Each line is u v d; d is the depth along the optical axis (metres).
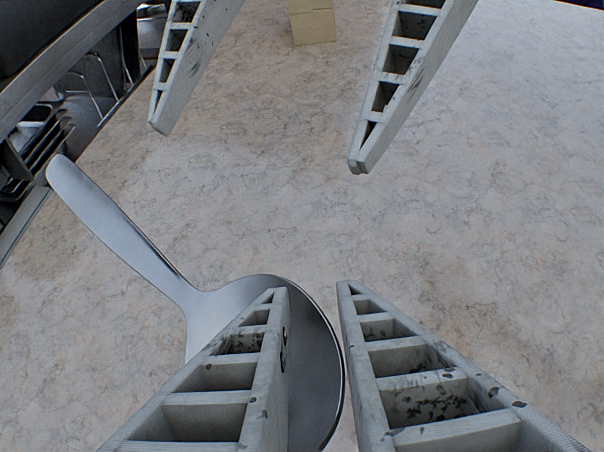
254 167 0.593
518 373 0.385
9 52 0.620
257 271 0.492
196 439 0.055
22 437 0.387
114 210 0.154
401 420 0.054
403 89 0.108
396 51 0.113
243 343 0.077
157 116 0.133
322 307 0.456
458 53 0.723
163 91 0.133
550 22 0.794
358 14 0.844
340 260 0.489
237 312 0.119
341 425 0.380
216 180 0.586
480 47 0.733
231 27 0.865
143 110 0.713
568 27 0.780
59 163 0.186
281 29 0.831
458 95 0.647
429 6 0.120
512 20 0.800
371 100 0.110
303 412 0.090
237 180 0.581
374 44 0.760
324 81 0.699
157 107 0.133
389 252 0.488
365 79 0.692
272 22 0.856
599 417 0.340
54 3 0.682
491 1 0.861
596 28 0.777
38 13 0.654
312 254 0.498
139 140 0.662
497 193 0.522
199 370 0.064
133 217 0.563
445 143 0.584
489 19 0.804
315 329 0.098
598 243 0.458
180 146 0.639
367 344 0.066
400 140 0.595
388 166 0.568
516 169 0.543
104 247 0.538
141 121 0.693
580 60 0.697
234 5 0.149
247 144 0.623
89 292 0.498
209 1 0.136
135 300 0.485
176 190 0.584
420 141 0.591
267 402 0.053
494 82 0.663
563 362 0.382
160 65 0.136
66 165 0.182
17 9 0.606
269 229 0.526
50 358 0.446
